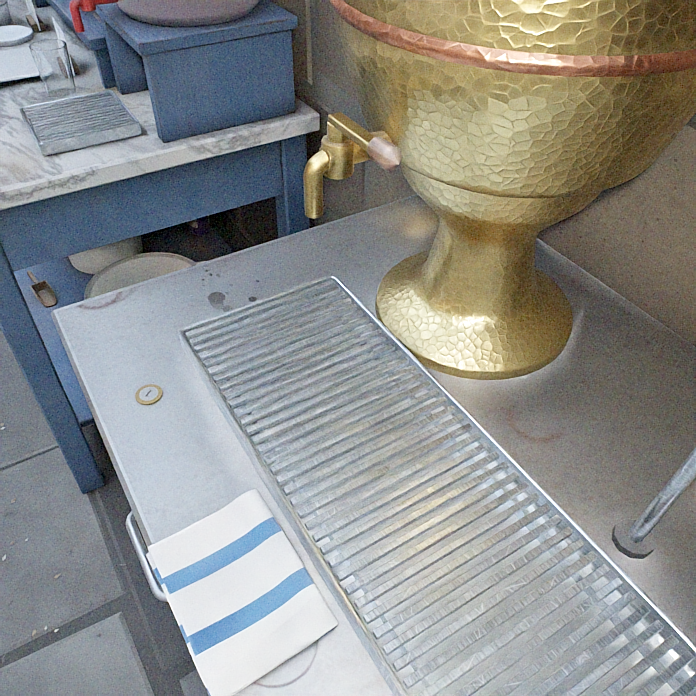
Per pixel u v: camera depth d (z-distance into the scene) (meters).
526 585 0.454
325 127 1.211
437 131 0.439
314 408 0.591
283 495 0.499
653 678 0.407
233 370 0.601
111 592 1.335
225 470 0.544
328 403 0.572
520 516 0.505
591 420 0.590
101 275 1.640
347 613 0.442
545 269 0.762
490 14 0.366
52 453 1.594
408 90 0.425
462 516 0.510
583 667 0.427
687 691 0.401
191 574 0.468
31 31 1.472
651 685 0.403
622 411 0.599
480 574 0.474
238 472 0.542
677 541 0.501
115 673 1.219
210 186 1.197
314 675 0.425
